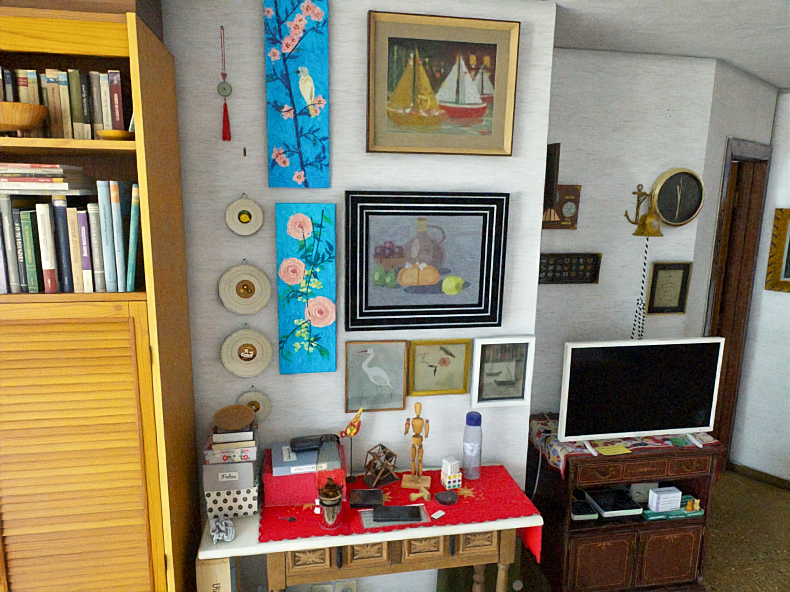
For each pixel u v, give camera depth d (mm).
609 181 2575
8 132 1366
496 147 1887
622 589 2427
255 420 1881
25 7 1291
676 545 2433
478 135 1868
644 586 2446
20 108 1266
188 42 1666
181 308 1686
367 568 1739
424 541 1751
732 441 3671
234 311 1827
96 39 1249
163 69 1509
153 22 1513
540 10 1837
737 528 3057
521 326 2043
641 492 2547
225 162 1749
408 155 1849
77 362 1368
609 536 2363
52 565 1455
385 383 1978
